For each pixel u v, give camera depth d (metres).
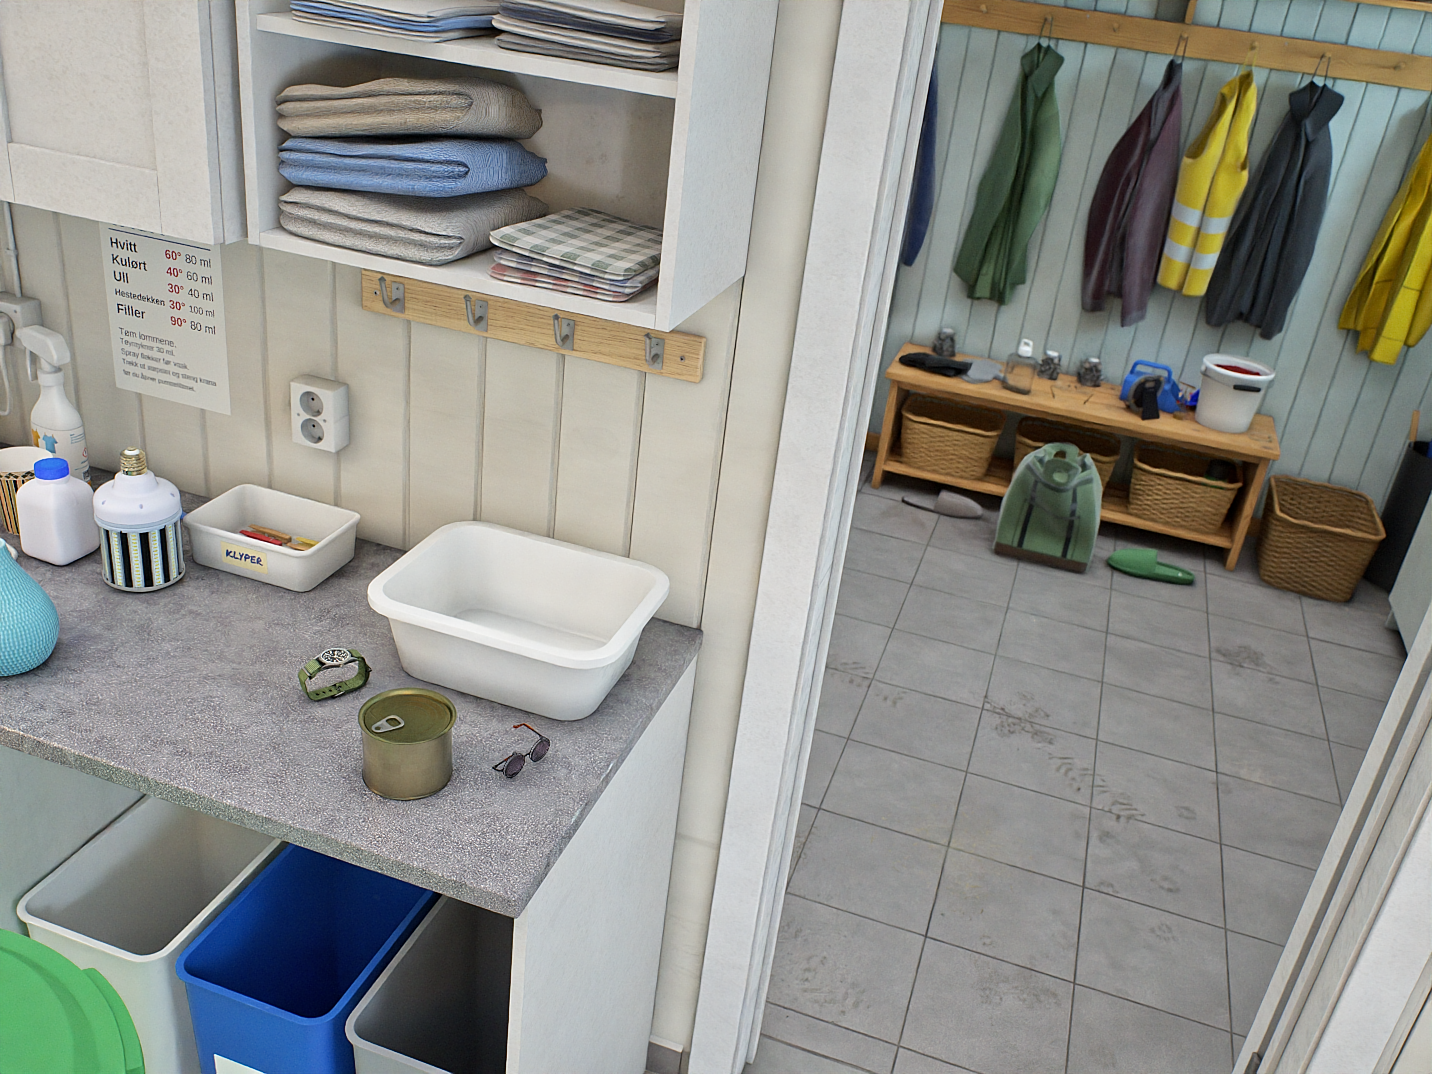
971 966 2.520
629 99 1.522
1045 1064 2.321
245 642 1.659
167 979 1.705
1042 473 3.978
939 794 3.007
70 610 1.681
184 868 2.057
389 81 1.350
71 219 1.881
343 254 1.429
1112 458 4.299
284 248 1.451
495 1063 2.087
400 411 1.832
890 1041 2.329
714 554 1.761
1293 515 4.459
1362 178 4.015
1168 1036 2.414
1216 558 4.364
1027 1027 2.395
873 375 1.669
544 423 1.763
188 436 1.976
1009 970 2.522
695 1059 2.156
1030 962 2.548
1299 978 1.857
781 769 1.861
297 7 1.324
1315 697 3.602
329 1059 1.656
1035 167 4.188
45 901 1.763
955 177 4.405
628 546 1.805
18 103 1.450
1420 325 4.032
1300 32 3.911
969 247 4.391
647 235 1.489
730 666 1.827
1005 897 2.711
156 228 1.449
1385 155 3.970
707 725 1.882
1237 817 3.056
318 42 1.473
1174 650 3.755
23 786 1.693
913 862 2.780
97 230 1.874
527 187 1.609
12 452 1.850
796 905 2.619
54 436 1.888
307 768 1.446
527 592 1.769
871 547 4.145
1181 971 2.572
